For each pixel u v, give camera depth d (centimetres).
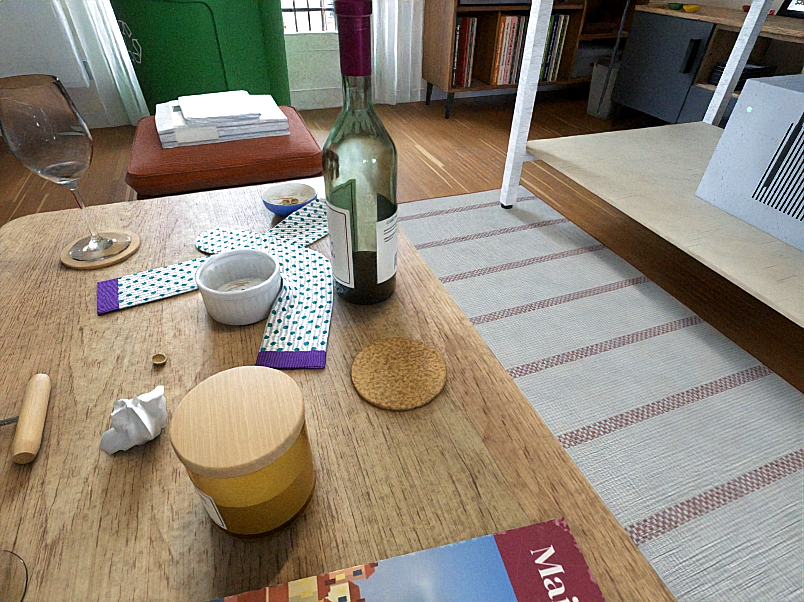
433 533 32.7
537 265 136.2
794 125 98.3
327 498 34.6
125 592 29.3
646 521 76.1
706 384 100.5
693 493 80.3
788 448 88.0
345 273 50.1
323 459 37.2
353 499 34.6
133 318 50.2
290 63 238.0
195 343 47.4
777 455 86.7
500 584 29.7
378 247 48.0
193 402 29.3
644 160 143.3
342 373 44.6
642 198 121.5
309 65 241.8
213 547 31.6
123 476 35.6
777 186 103.8
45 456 36.8
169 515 33.3
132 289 53.7
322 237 64.8
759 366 105.4
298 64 239.7
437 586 29.5
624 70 226.3
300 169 100.2
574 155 145.4
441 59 236.0
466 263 136.2
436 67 243.2
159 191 92.9
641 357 106.6
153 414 37.0
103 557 30.9
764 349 110.4
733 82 165.9
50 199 163.5
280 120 102.8
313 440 38.5
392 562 30.6
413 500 34.6
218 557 31.1
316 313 51.0
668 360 106.1
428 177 186.5
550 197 174.3
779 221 104.9
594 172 134.8
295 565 30.8
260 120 100.8
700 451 87.0
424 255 139.2
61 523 32.7
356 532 32.6
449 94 240.9
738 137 109.7
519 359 105.2
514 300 122.7
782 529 75.6
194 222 67.3
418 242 145.1
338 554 31.4
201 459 26.1
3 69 192.3
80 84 204.7
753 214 110.1
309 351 46.3
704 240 104.7
